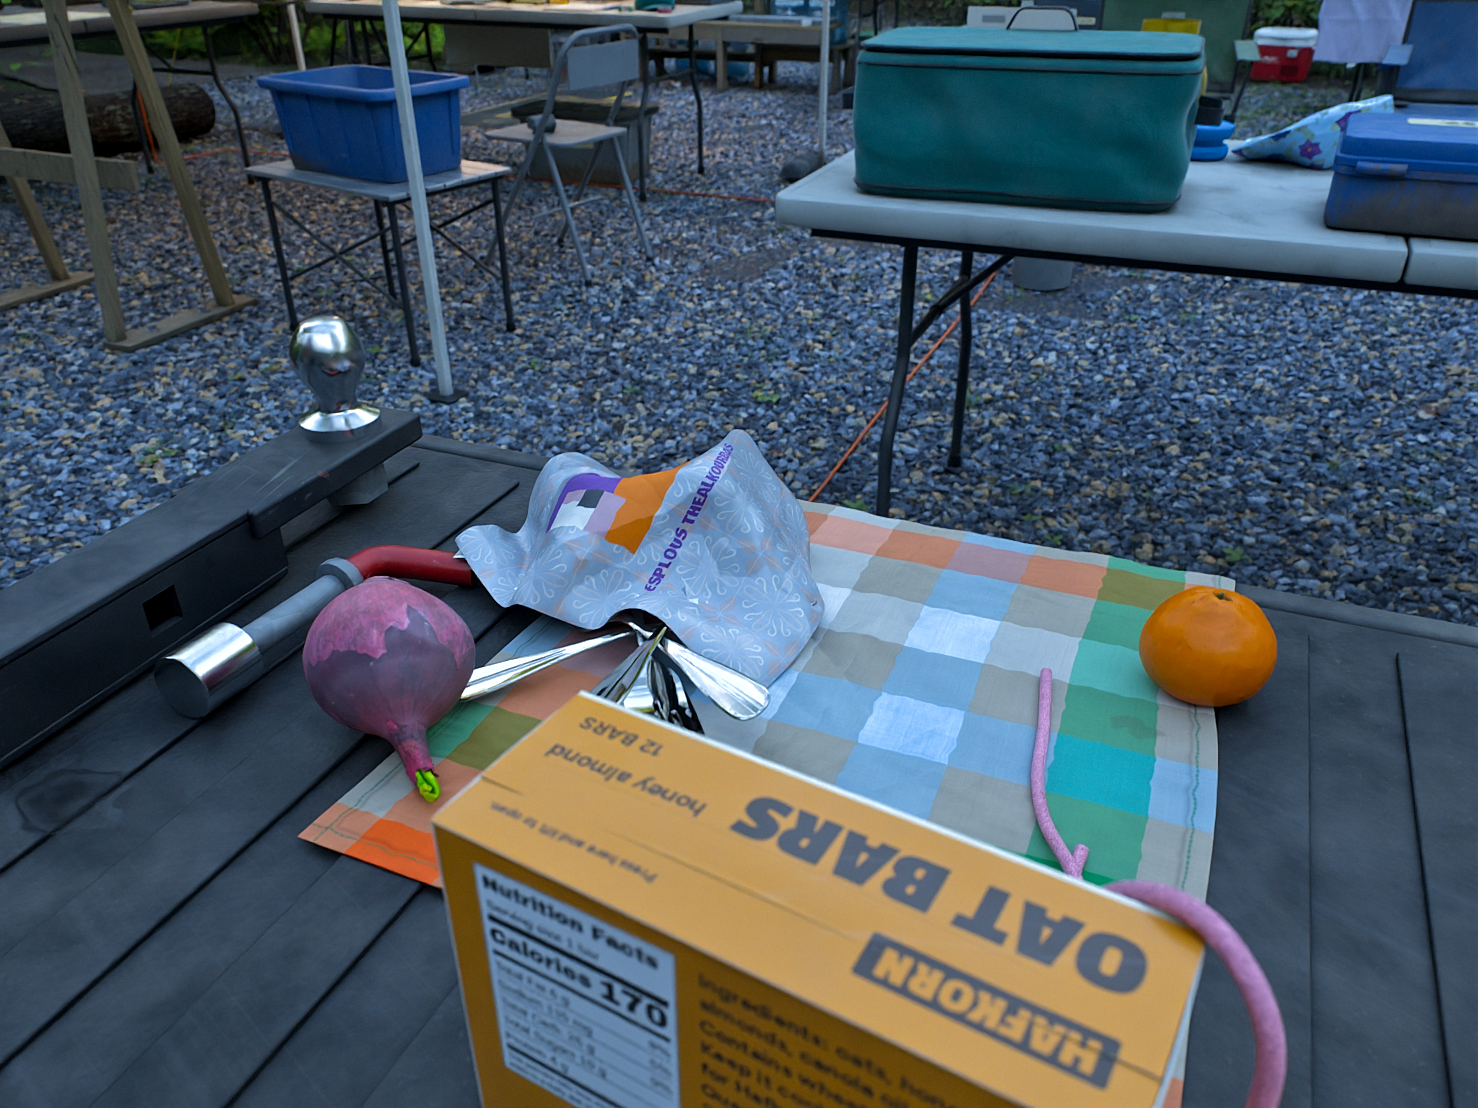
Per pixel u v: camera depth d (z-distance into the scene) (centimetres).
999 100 171.1
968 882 26.3
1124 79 164.3
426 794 48.2
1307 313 367.7
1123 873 45.5
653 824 27.8
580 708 31.9
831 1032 23.8
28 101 738.3
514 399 307.7
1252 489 260.9
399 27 264.9
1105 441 284.4
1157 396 308.5
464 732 53.3
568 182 537.1
